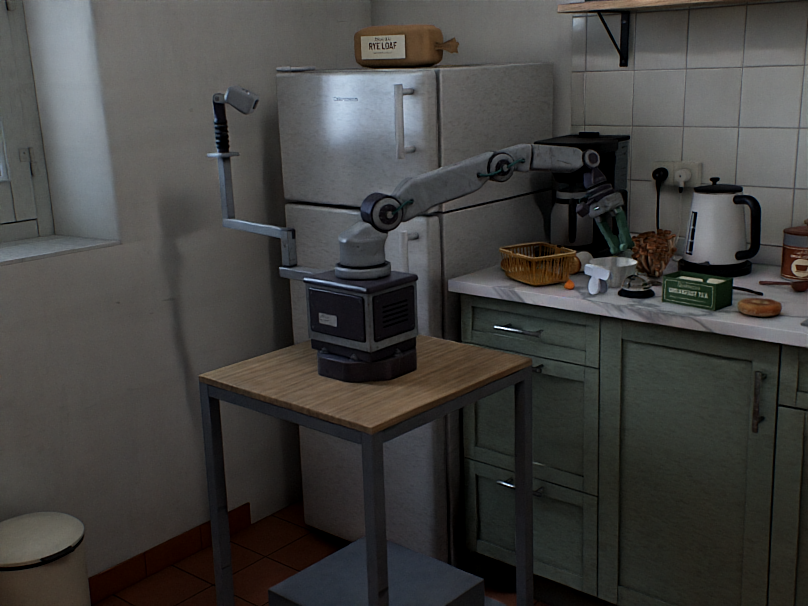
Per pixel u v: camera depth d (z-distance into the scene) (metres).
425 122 2.480
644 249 2.486
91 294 2.669
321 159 2.741
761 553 2.202
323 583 2.377
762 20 2.523
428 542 2.787
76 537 2.427
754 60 2.554
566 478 2.501
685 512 2.311
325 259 2.816
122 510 2.844
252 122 3.012
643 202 2.833
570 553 2.554
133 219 2.736
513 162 2.220
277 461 3.291
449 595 2.306
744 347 2.123
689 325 2.158
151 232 2.787
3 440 2.538
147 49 2.702
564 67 2.913
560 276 2.474
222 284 3.007
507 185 2.790
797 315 2.132
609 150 2.663
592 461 2.438
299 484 3.388
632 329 2.288
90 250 2.649
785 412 2.096
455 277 2.660
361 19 3.314
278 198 3.134
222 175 2.417
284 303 3.216
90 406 2.715
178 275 2.877
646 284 2.324
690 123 2.696
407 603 2.279
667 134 2.744
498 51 3.048
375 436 1.877
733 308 2.205
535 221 2.928
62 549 2.379
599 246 2.761
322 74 2.672
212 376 2.197
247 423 3.164
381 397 2.024
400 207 2.124
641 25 2.729
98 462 2.760
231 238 3.009
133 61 2.674
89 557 2.783
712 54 2.620
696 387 2.223
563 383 2.454
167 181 2.805
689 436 2.261
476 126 2.640
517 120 2.784
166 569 2.979
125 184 2.703
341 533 3.024
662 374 2.271
